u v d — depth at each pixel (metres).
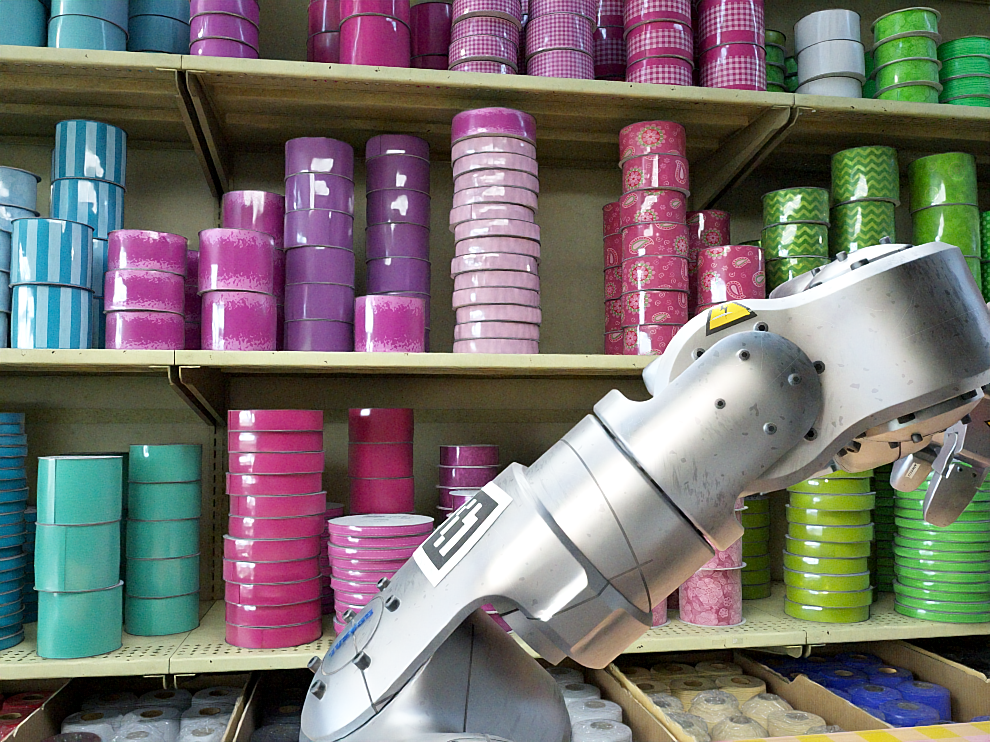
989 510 1.557
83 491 1.333
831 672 1.643
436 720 0.229
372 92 1.540
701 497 0.240
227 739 1.205
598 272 1.950
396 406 1.860
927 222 1.696
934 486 0.521
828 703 1.385
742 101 1.530
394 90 1.534
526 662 0.264
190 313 1.529
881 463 0.336
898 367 0.234
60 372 1.747
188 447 1.508
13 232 1.351
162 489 1.480
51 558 1.319
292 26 1.872
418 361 1.409
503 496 0.257
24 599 1.550
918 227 1.718
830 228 1.703
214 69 1.385
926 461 0.621
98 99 1.566
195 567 1.518
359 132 1.755
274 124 1.658
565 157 1.925
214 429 1.792
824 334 0.244
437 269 1.892
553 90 1.477
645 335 1.557
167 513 1.481
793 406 0.237
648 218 1.563
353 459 1.606
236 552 1.392
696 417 0.241
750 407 0.238
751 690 1.534
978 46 1.667
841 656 1.755
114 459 1.377
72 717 1.383
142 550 1.471
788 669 1.676
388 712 0.230
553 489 0.252
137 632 1.466
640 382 1.951
